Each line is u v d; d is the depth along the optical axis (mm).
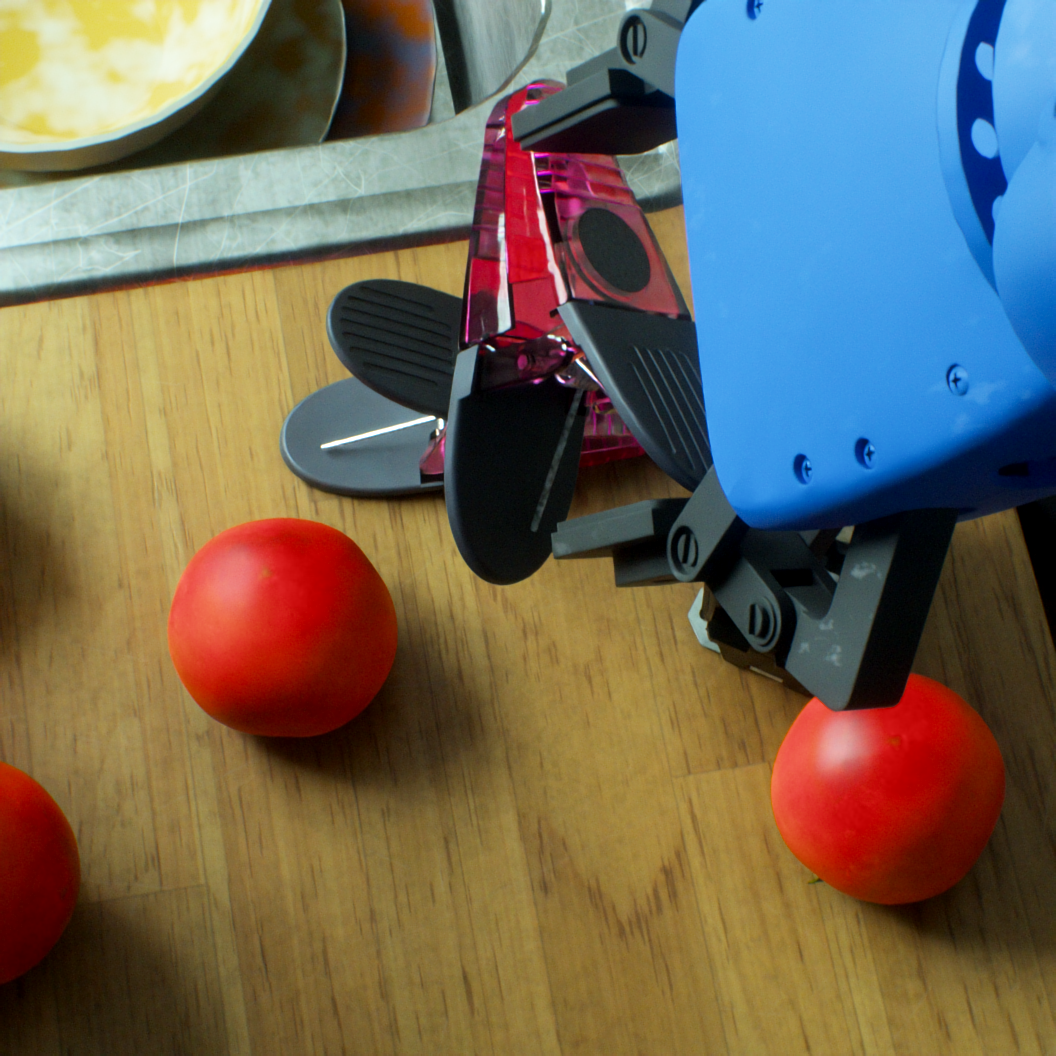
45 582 808
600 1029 753
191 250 850
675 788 782
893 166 500
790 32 527
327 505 818
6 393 834
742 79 540
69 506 819
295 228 853
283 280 850
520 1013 755
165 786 782
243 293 848
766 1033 753
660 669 797
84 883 771
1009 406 485
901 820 729
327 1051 751
